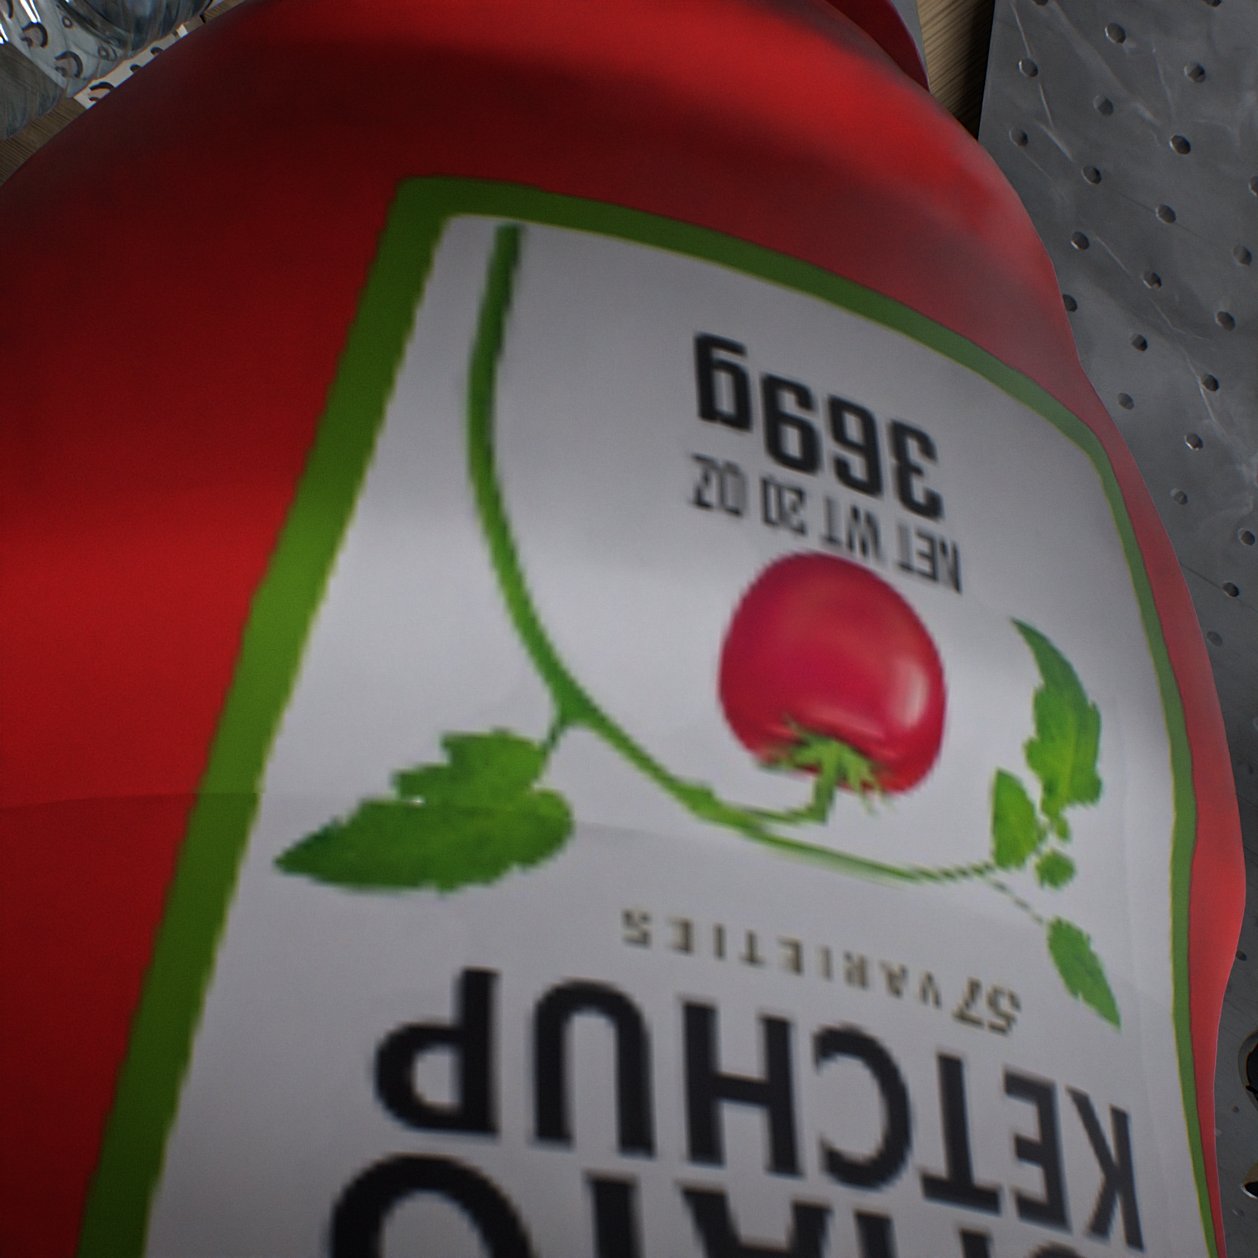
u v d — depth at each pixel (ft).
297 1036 0.245
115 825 0.260
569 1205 0.238
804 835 0.278
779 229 0.332
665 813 0.271
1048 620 0.317
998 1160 0.270
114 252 0.303
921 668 0.296
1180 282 1.968
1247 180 1.832
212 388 0.284
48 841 0.261
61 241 0.309
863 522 0.302
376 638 0.270
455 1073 0.245
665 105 0.346
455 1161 0.238
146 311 0.294
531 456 0.285
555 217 0.313
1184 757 0.335
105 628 0.270
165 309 0.293
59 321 0.296
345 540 0.273
